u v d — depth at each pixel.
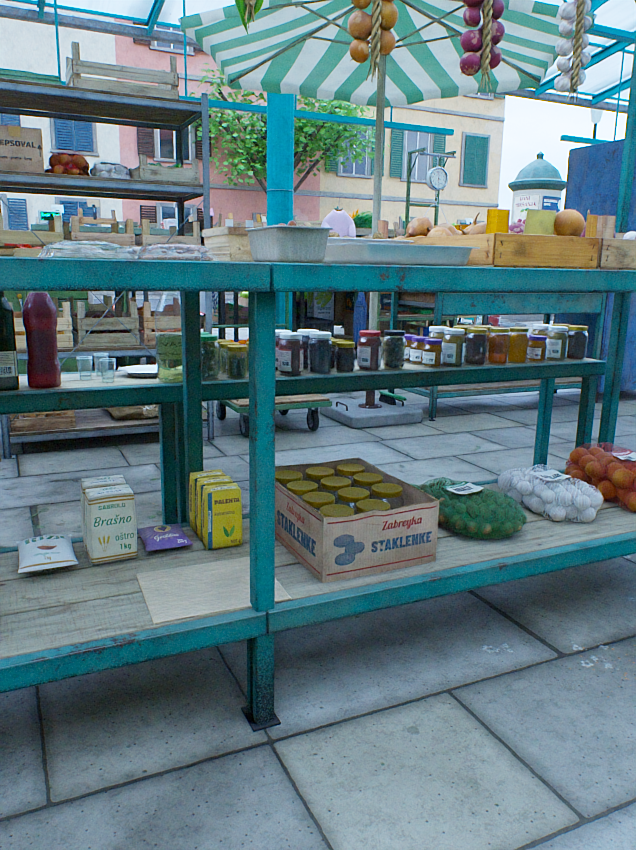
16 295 4.778
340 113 18.332
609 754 1.344
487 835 1.146
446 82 4.577
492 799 1.224
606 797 1.233
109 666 1.226
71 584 1.446
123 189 3.566
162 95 3.357
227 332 9.746
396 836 1.140
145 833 1.137
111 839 1.123
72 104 3.357
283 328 5.818
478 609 1.910
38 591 1.412
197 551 1.625
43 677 1.179
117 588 1.432
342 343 2.008
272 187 5.576
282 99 5.415
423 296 4.347
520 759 1.325
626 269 1.592
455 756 1.330
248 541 1.690
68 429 3.388
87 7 7.008
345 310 7.019
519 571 1.614
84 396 1.681
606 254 1.557
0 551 1.603
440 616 1.867
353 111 18.704
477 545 1.692
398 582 1.483
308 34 4.110
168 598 1.385
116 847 1.108
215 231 1.536
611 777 1.283
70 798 1.208
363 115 20.501
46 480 2.969
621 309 2.291
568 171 5.013
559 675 1.604
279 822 1.164
